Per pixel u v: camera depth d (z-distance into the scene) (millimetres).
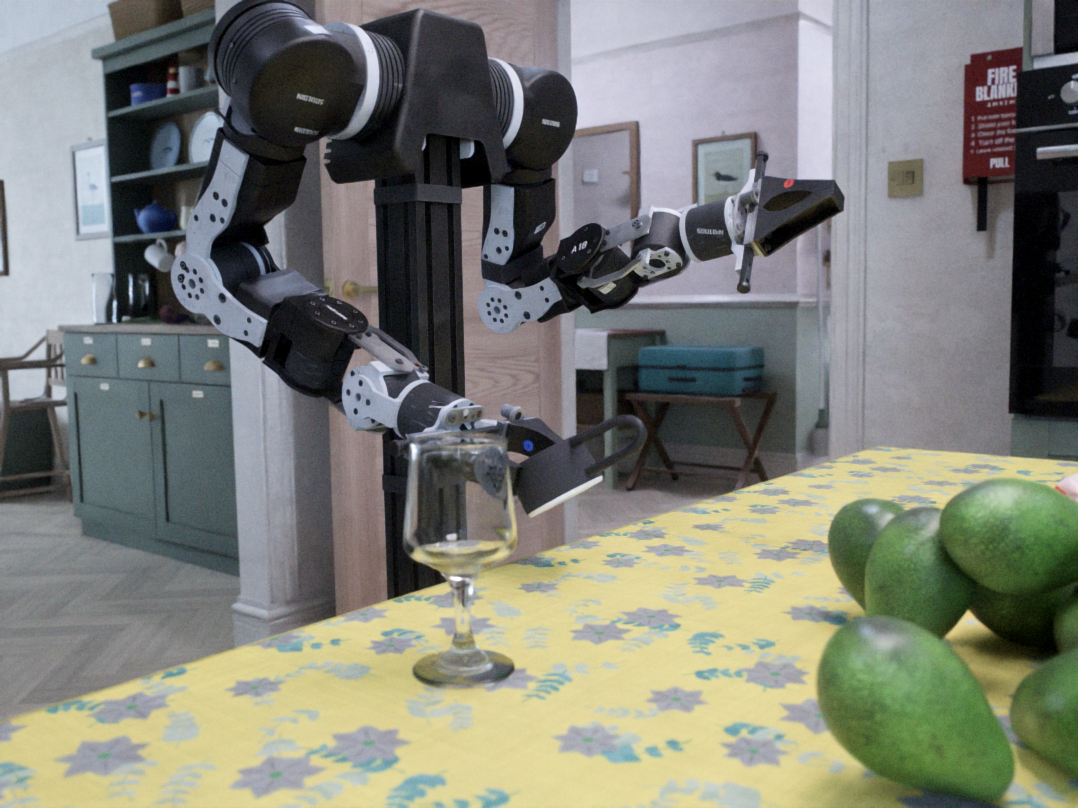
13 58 5346
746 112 5105
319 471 2795
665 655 645
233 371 2698
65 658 2842
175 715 562
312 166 2728
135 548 4115
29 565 3880
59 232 5193
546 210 1162
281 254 2634
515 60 2952
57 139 5128
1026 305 1757
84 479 4286
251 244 1020
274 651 664
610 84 5603
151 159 4458
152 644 2952
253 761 504
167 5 4042
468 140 1009
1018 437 1806
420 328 991
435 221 998
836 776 478
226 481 3622
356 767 496
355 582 2549
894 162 2494
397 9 2573
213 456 3660
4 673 2730
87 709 572
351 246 2489
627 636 683
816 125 5096
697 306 5365
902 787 466
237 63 850
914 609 598
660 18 5370
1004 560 552
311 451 2771
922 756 426
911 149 2471
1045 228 1727
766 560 873
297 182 955
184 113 4327
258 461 2660
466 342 2839
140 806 459
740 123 5131
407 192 982
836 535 694
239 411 2695
